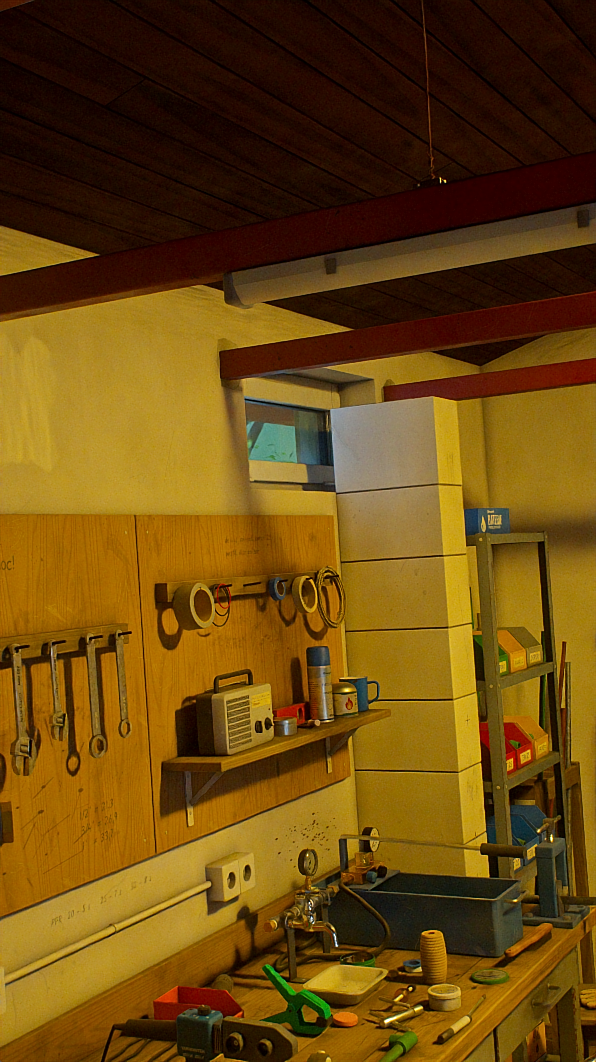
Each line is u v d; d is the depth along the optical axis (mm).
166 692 2991
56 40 2085
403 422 3774
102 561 2811
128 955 2833
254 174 2783
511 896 3207
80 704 2711
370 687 3833
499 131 2994
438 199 1961
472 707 3832
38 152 2400
